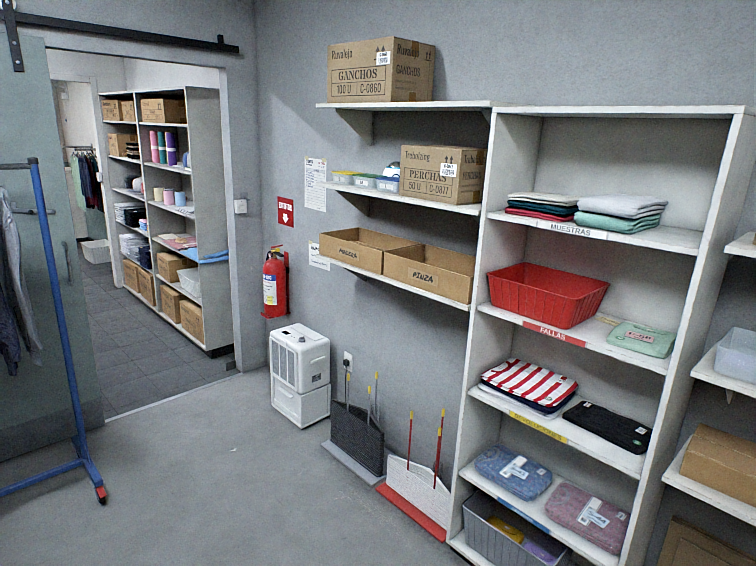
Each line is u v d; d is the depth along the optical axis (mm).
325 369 2879
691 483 1324
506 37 1764
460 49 1914
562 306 1492
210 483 2433
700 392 1511
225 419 2961
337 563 2014
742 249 1121
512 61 1764
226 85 2911
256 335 3517
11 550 2018
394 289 2457
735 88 1309
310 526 2195
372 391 2751
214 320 3639
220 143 3327
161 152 3770
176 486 2405
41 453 2603
